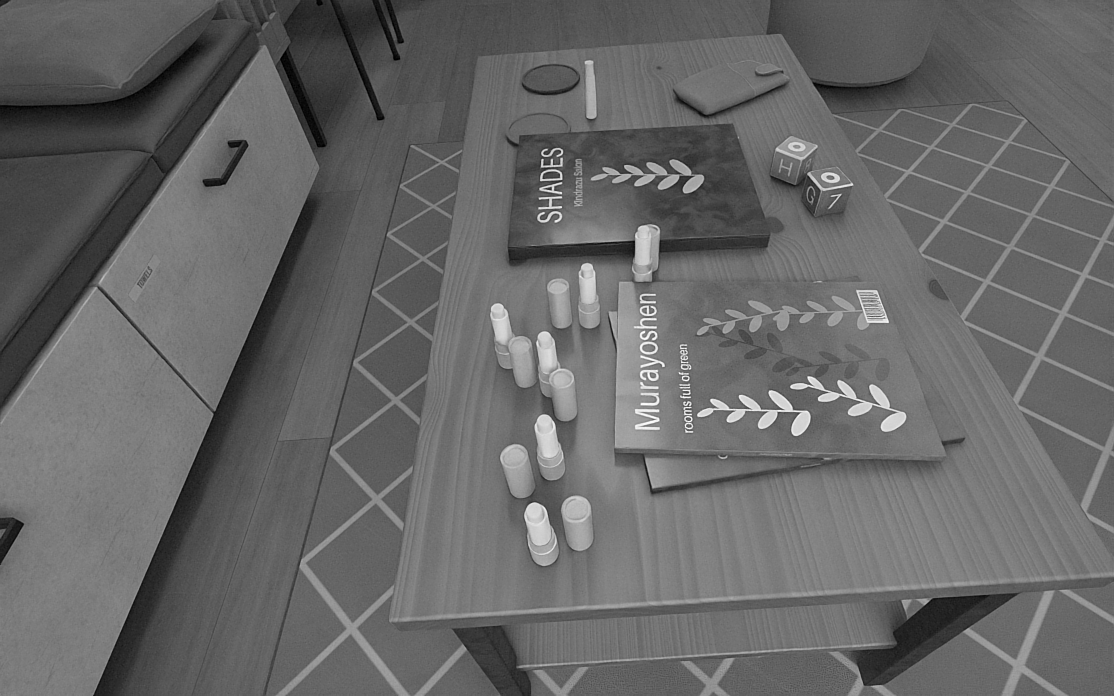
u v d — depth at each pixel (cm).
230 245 111.3
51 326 73.4
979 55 188.3
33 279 72.5
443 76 199.4
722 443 50.9
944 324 60.2
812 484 49.7
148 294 89.5
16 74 92.3
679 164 77.8
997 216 136.5
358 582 89.9
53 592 70.7
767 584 44.7
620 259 69.3
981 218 136.4
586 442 53.6
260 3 141.2
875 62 166.0
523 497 50.2
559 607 44.5
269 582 91.3
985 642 80.0
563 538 47.9
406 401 111.5
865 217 71.8
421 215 148.8
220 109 111.2
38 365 71.2
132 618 88.9
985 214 137.2
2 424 66.0
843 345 57.1
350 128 180.2
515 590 45.4
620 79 98.2
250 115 121.3
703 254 69.1
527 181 77.1
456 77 198.4
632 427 52.5
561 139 83.3
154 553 95.3
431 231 144.4
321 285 134.8
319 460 104.9
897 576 44.6
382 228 147.3
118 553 80.6
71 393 75.0
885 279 64.8
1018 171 147.1
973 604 53.2
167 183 95.7
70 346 75.4
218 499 101.0
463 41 216.8
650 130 83.6
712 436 51.4
